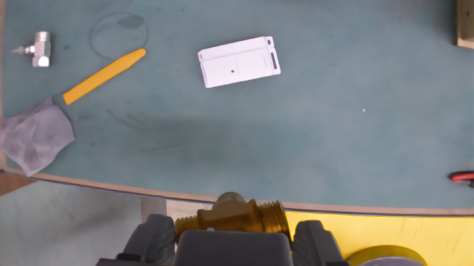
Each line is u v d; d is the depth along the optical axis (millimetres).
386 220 547
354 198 393
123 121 431
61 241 748
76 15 422
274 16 379
